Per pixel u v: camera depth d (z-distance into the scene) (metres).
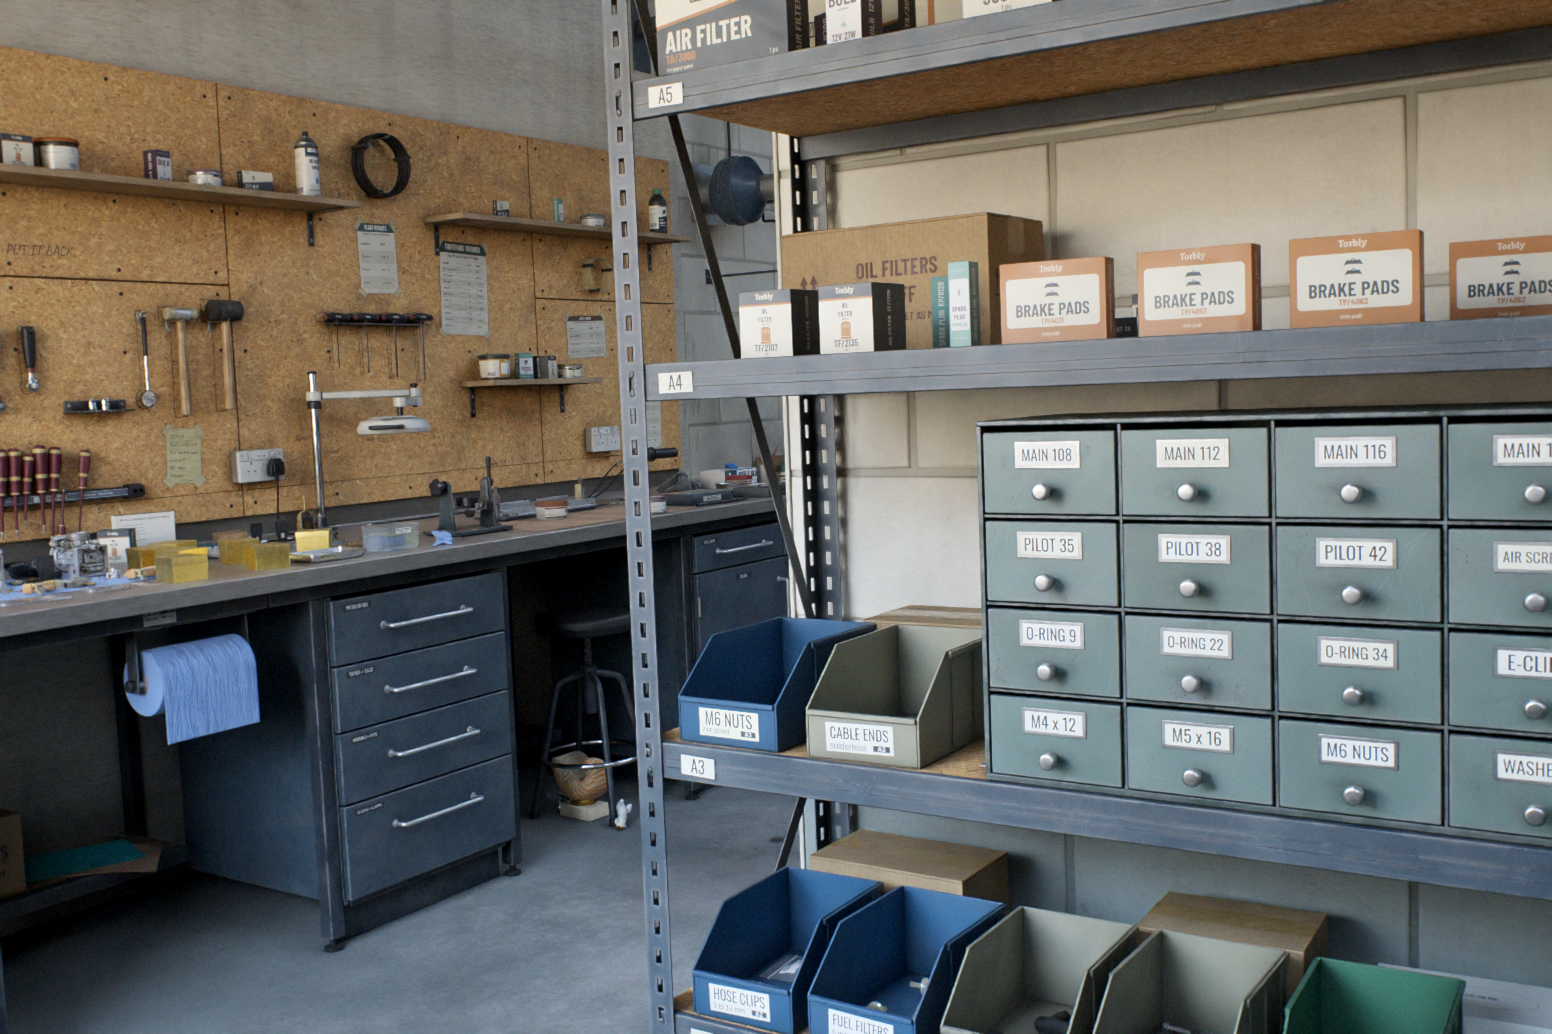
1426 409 1.362
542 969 3.254
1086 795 1.536
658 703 1.836
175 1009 3.109
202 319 3.997
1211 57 1.715
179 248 3.936
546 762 4.401
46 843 3.676
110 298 3.770
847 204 2.165
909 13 1.893
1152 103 1.866
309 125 4.288
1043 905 2.088
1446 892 1.788
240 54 4.131
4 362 3.541
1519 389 1.698
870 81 1.777
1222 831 1.458
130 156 3.813
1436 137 1.723
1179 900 1.890
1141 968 1.707
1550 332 1.263
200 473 3.994
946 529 2.122
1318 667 1.399
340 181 4.385
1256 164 1.839
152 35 3.901
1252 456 1.416
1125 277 1.944
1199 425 1.674
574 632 4.317
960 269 1.592
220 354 4.045
